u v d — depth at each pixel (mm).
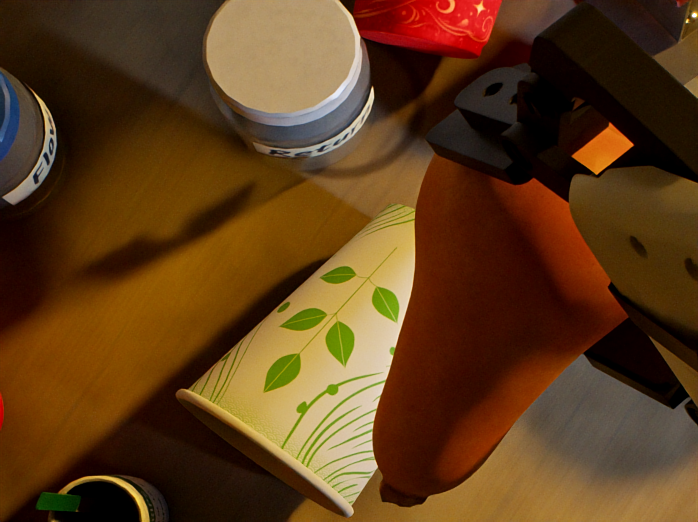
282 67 585
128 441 690
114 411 690
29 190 650
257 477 688
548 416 681
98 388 690
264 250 685
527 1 676
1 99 591
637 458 679
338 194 683
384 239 631
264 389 615
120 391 690
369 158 682
